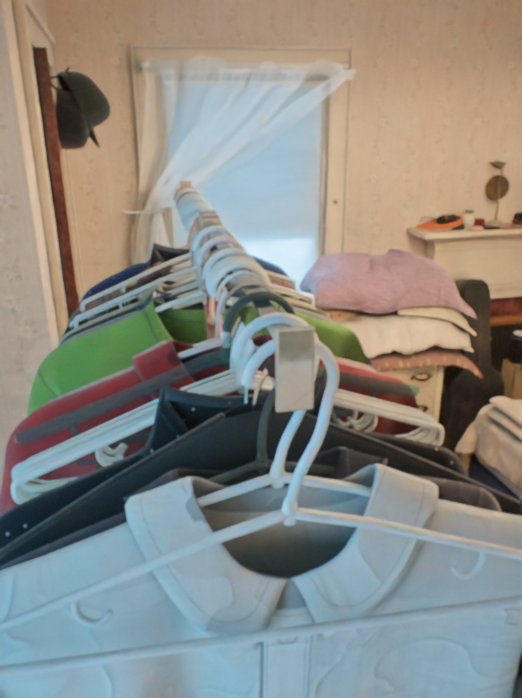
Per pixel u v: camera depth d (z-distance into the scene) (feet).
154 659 1.309
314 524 1.400
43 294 5.310
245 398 1.660
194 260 3.297
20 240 5.109
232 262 1.587
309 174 9.703
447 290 9.171
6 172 4.903
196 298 2.932
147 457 1.519
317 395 1.694
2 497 2.133
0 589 1.243
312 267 9.570
